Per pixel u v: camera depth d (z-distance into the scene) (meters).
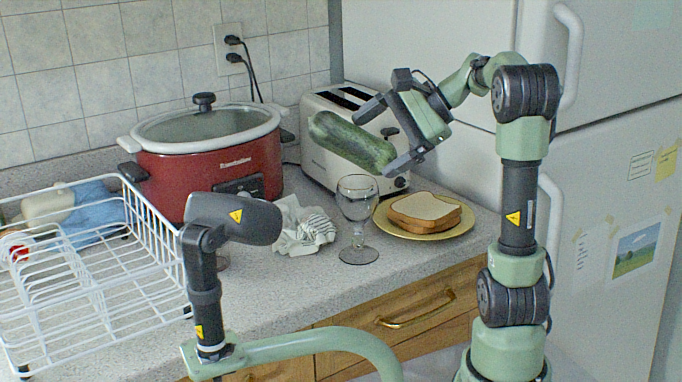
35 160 1.336
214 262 0.643
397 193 1.356
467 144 1.322
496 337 0.834
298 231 1.189
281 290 1.064
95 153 1.385
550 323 0.867
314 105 1.357
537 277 0.805
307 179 1.464
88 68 1.334
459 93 0.938
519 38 1.145
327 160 1.350
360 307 1.134
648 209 1.494
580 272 1.421
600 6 1.168
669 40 1.320
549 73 0.724
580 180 1.309
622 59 1.255
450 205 1.246
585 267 1.426
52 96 1.313
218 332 0.664
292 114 1.622
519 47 1.150
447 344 1.305
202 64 1.465
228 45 1.475
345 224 1.264
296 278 1.095
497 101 0.749
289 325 1.013
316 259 1.149
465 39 1.252
